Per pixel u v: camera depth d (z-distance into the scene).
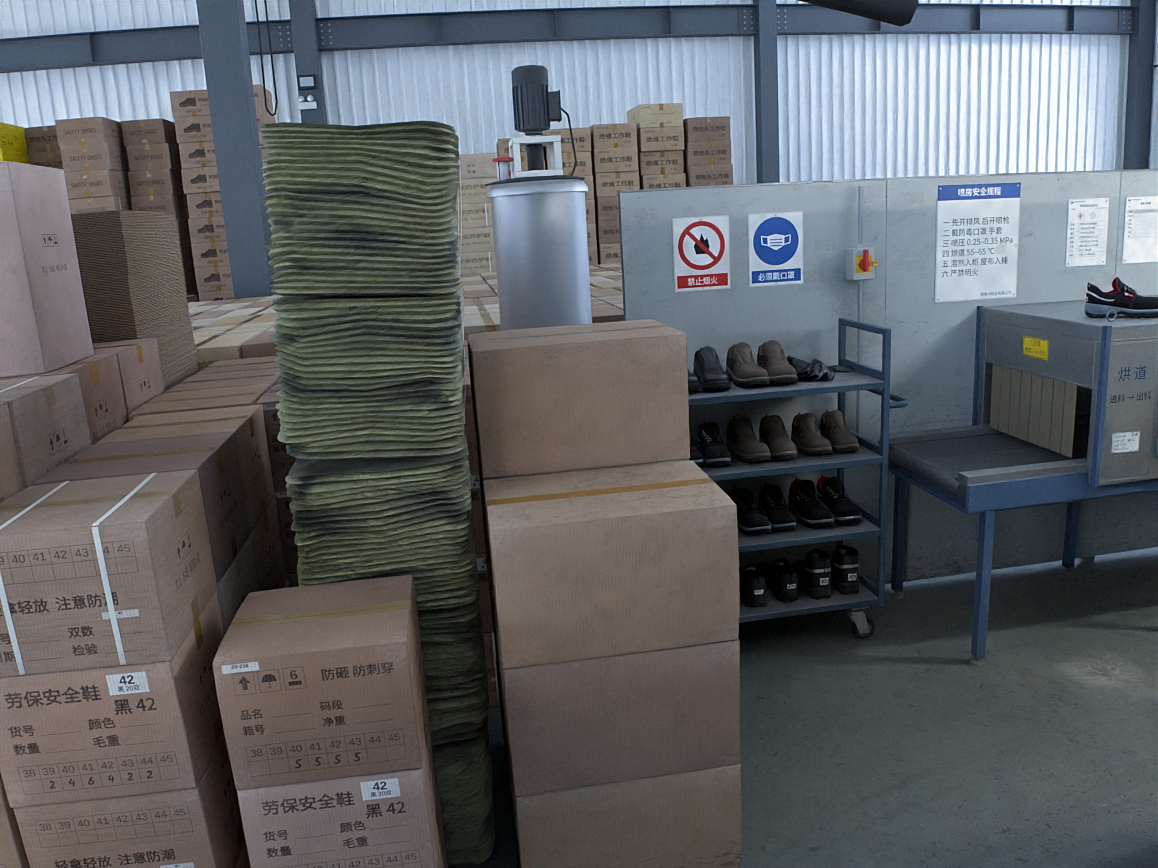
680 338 2.453
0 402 2.057
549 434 2.459
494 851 2.546
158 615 1.783
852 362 3.641
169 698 1.826
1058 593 3.953
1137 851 2.339
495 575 2.077
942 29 14.688
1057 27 14.968
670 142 9.434
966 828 2.499
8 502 1.926
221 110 7.827
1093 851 2.358
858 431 3.868
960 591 4.051
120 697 1.810
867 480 3.977
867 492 3.991
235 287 8.197
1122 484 3.298
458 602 2.301
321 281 2.063
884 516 3.504
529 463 2.471
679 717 2.235
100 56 12.911
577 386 2.439
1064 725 2.954
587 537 2.087
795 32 14.254
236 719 1.835
